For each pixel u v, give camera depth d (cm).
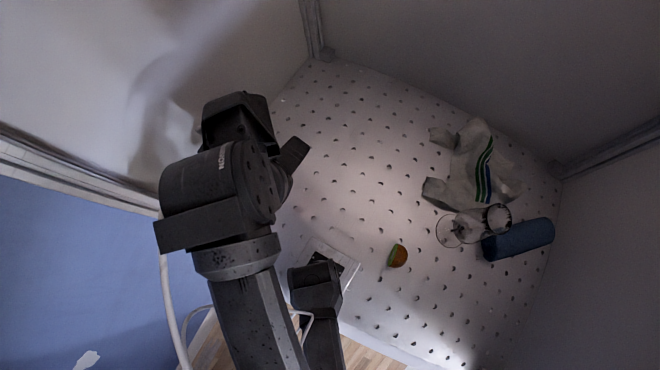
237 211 11.1
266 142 20.0
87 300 38.6
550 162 52.2
